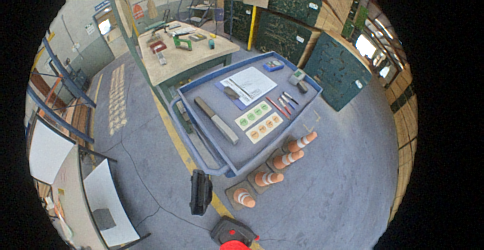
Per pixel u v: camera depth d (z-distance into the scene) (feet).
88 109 5.049
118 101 5.602
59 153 1.142
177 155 4.197
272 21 4.866
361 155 3.671
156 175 3.784
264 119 1.717
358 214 1.851
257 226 2.915
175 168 3.957
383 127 4.495
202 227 2.938
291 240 2.395
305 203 3.130
